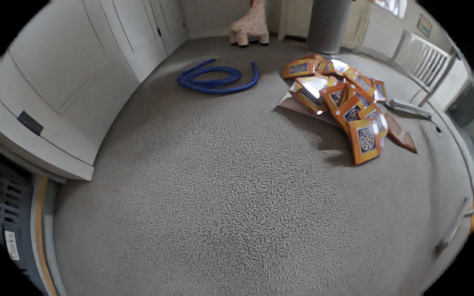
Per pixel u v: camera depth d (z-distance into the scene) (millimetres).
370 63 738
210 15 818
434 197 145
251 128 316
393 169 228
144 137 322
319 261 153
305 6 502
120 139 326
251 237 193
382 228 160
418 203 160
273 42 823
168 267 161
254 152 281
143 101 417
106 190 245
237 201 230
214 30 993
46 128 137
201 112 356
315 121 321
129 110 398
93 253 153
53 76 118
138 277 139
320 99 292
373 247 142
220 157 279
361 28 537
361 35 613
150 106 395
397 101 318
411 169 217
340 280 117
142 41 418
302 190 232
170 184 252
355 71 337
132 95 456
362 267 122
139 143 313
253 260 170
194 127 328
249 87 402
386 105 353
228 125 324
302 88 344
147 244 185
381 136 260
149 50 497
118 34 263
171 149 296
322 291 110
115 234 190
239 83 430
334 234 178
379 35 618
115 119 380
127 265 153
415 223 133
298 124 317
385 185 211
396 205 179
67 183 253
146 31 414
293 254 169
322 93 281
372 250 138
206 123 332
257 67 505
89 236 177
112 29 222
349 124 237
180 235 198
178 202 232
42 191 158
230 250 182
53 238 141
